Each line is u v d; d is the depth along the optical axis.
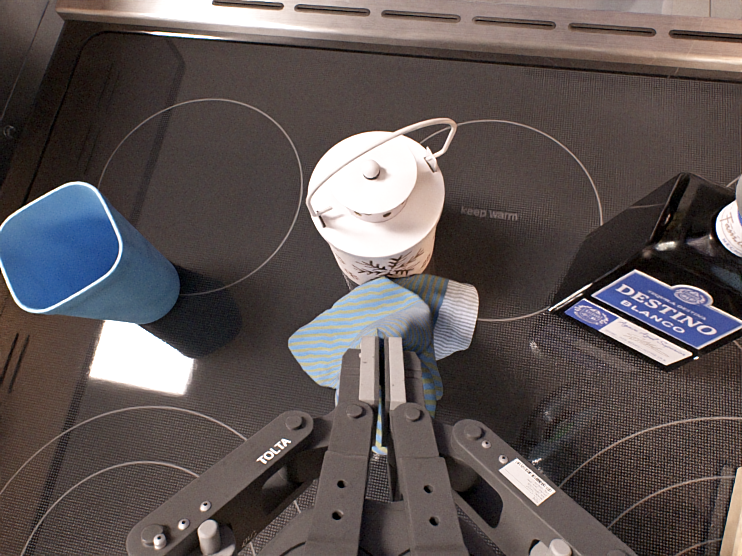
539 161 0.367
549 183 0.362
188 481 0.330
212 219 0.380
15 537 0.331
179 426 0.341
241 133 0.398
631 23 0.377
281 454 0.147
